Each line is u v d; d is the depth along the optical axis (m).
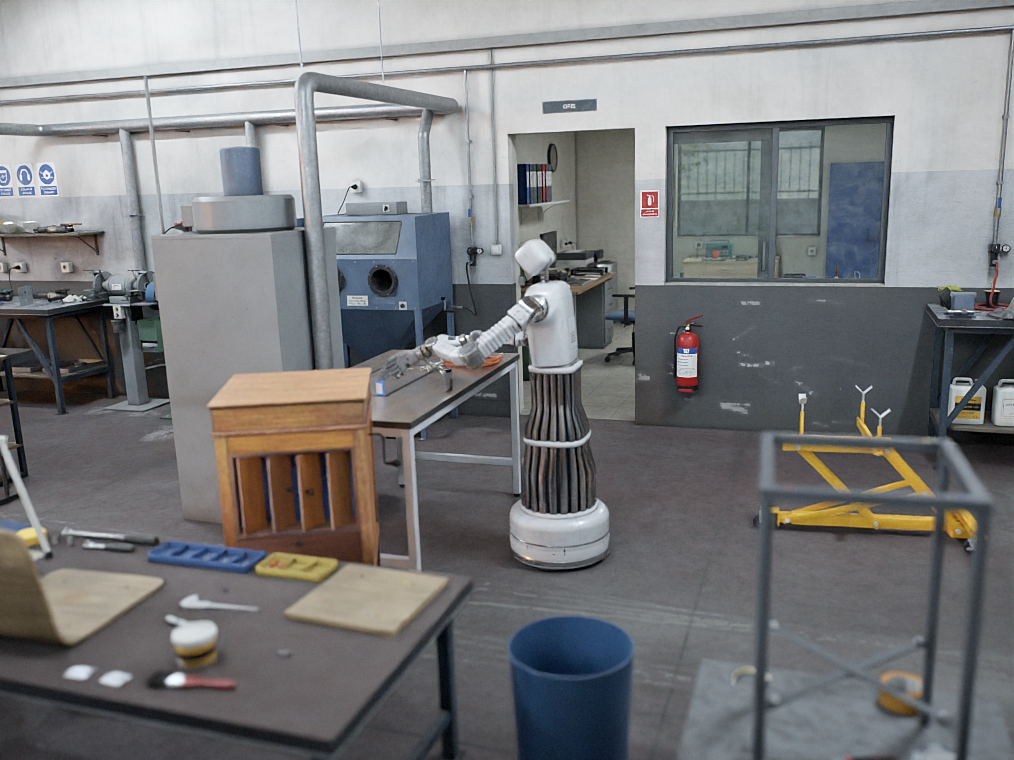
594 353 9.169
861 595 3.802
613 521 4.701
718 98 5.852
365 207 6.379
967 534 4.264
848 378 5.975
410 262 6.052
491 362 4.647
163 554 2.968
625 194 10.732
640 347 6.377
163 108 7.187
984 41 5.315
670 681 3.204
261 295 4.453
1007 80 5.286
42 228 7.533
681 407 6.378
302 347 4.678
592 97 6.105
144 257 7.493
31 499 5.322
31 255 7.938
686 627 3.581
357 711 2.059
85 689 2.183
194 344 4.646
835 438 2.062
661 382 6.384
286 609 2.562
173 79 7.101
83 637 2.416
